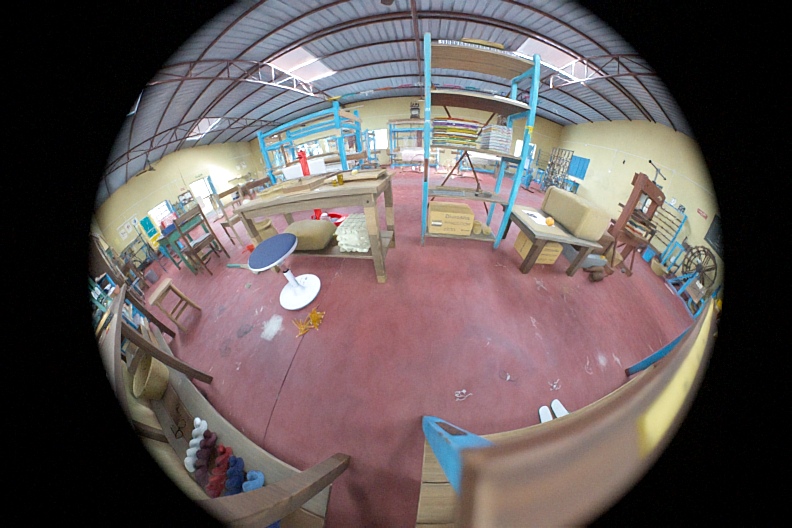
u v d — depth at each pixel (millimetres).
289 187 722
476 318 907
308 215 2320
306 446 379
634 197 637
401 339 827
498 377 628
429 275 1205
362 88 3945
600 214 697
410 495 257
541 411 441
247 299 997
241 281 1159
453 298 1033
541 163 5884
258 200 823
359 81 3372
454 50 435
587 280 1073
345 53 1863
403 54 2155
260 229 1253
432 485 218
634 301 756
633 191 631
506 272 1208
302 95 3456
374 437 455
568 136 4095
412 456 394
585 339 666
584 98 1643
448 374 671
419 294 1068
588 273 1147
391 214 1250
